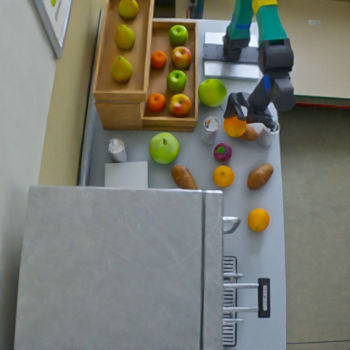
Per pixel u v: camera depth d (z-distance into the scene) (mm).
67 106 1046
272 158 1283
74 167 1151
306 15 2189
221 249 634
